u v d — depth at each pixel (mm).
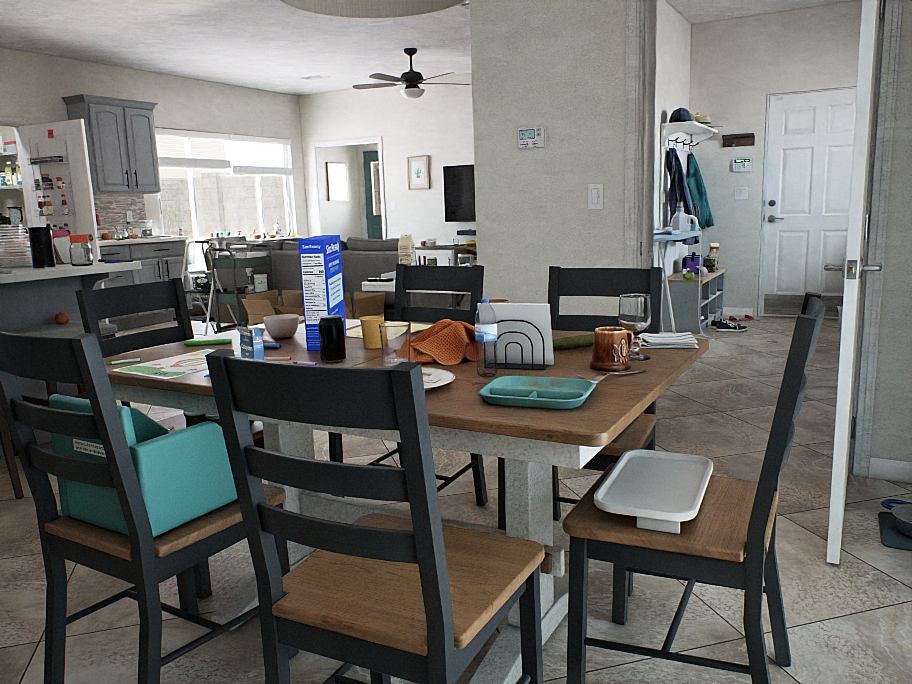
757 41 6676
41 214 7040
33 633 2093
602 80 3269
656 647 1929
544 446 1365
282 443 2190
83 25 6224
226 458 1755
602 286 2512
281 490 1863
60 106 7417
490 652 1815
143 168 7925
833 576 2255
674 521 1534
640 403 1447
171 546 1586
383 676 1738
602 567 2358
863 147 2074
